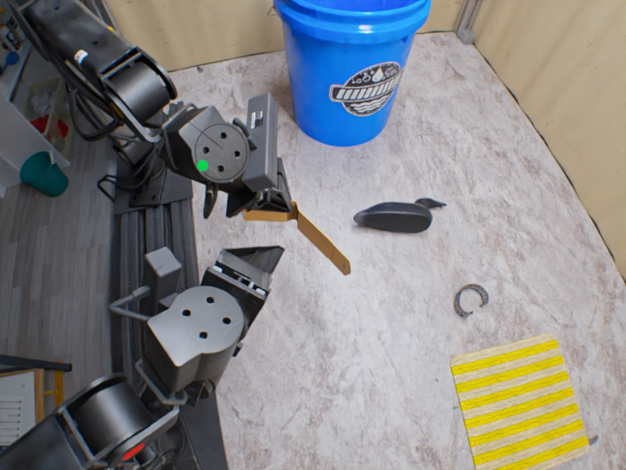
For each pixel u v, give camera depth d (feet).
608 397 1.853
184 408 1.740
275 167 1.171
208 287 0.880
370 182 2.556
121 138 1.834
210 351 0.759
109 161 5.679
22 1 4.987
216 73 3.108
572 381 1.913
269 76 3.077
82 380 4.094
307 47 1.907
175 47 2.917
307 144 2.714
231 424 1.840
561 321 2.086
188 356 0.729
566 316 2.100
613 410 1.815
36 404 3.395
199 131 0.949
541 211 2.457
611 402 1.838
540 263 2.270
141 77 1.014
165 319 0.768
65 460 0.672
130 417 0.778
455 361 1.983
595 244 2.334
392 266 2.266
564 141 2.537
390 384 1.942
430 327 2.087
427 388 1.928
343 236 2.361
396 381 1.949
